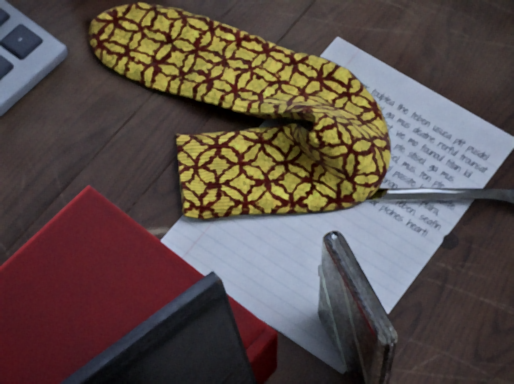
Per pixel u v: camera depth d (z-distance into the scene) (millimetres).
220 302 597
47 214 767
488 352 723
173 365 599
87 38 827
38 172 780
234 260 750
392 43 824
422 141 788
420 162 781
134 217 765
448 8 837
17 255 703
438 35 827
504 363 720
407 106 800
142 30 820
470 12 835
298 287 742
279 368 719
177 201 770
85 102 804
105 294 691
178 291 692
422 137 789
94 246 705
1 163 783
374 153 753
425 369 719
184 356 600
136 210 767
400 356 722
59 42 812
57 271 698
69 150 787
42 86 810
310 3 839
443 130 792
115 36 818
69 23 833
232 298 690
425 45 823
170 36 817
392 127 793
